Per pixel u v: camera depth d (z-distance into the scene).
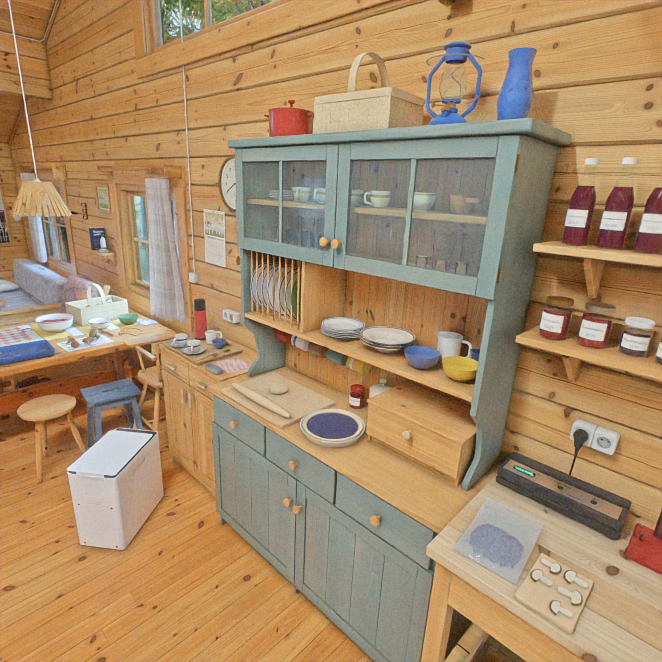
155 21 2.821
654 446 1.305
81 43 3.556
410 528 1.405
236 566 2.171
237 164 1.920
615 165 1.236
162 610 1.930
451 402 1.692
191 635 1.829
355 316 2.004
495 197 1.170
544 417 1.519
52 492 2.622
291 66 2.015
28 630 1.818
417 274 1.388
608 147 1.242
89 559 2.172
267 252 1.895
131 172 3.336
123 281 3.881
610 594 1.090
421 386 1.822
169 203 2.864
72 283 3.952
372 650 1.667
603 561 1.190
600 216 1.286
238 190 1.952
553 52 1.287
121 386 3.020
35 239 5.324
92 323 3.221
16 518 2.410
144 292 3.656
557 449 1.518
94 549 2.232
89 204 4.138
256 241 1.934
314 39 1.892
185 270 3.056
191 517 2.476
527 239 1.309
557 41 1.274
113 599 1.970
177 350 2.545
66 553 2.201
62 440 3.146
